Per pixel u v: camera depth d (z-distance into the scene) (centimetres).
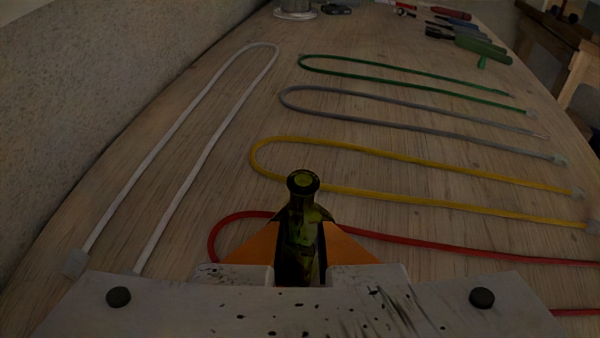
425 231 20.8
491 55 48.4
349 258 8.9
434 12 72.1
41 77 17.5
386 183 24.2
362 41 47.9
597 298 15.4
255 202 22.3
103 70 24.5
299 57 41.4
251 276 7.8
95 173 23.7
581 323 14.2
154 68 32.8
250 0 57.6
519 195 23.5
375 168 25.4
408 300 5.8
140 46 29.1
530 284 17.1
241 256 9.1
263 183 23.7
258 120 29.8
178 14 34.6
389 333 5.0
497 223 21.2
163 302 5.8
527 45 115.6
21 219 17.5
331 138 28.1
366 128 29.5
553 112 36.2
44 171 19.6
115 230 19.7
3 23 11.8
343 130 29.1
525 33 112.3
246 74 37.1
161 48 33.1
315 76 37.2
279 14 55.1
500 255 18.5
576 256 18.4
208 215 21.2
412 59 43.7
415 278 18.1
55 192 21.1
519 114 34.3
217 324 5.3
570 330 14.1
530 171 26.0
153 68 32.6
